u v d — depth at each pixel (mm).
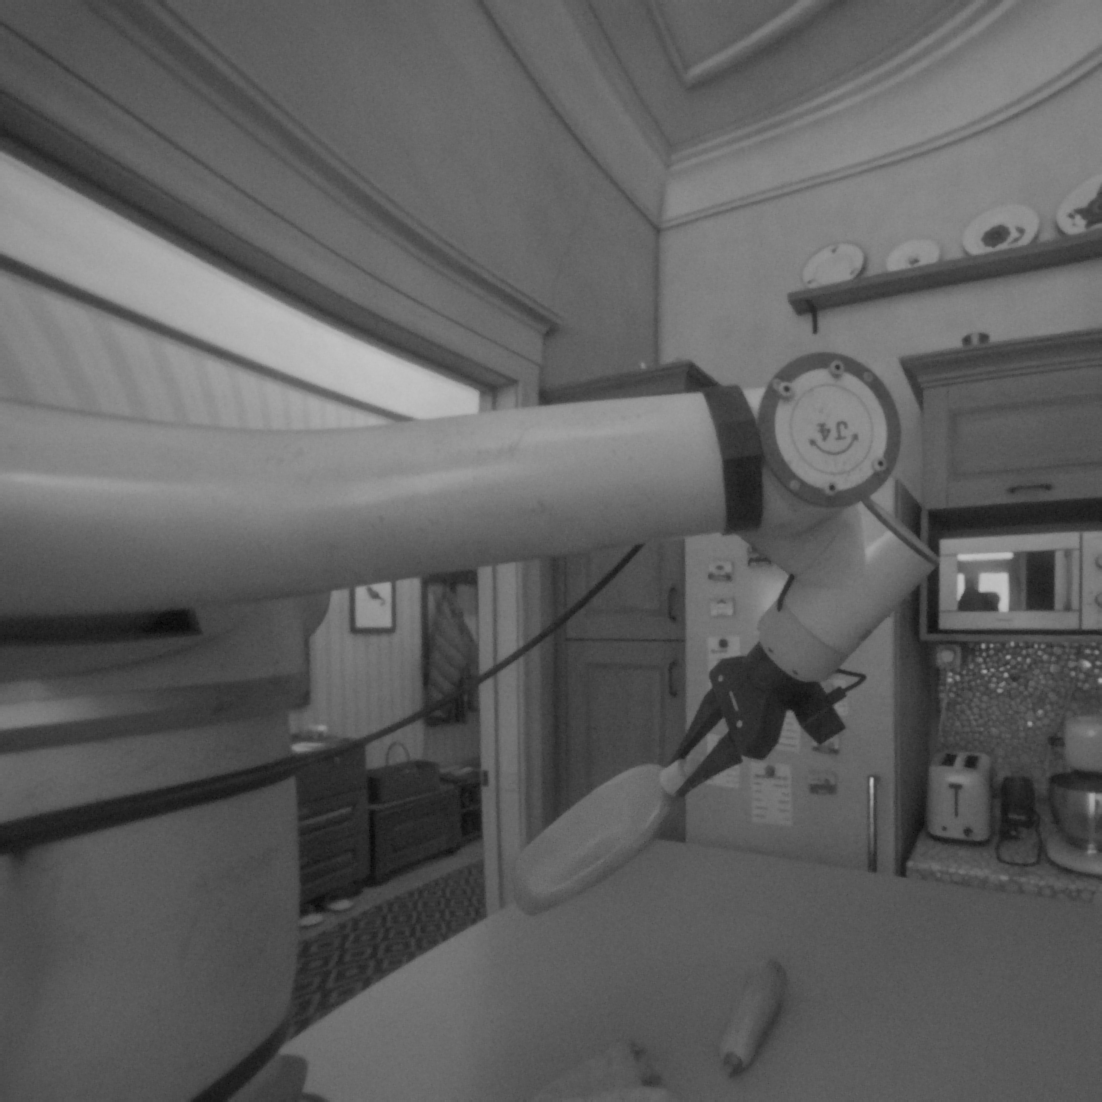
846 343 2098
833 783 1458
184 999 362
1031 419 1509
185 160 1131
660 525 301
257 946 379
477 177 1582
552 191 1827
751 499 303
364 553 258
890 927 1070
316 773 2827
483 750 1780
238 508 237
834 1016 822
